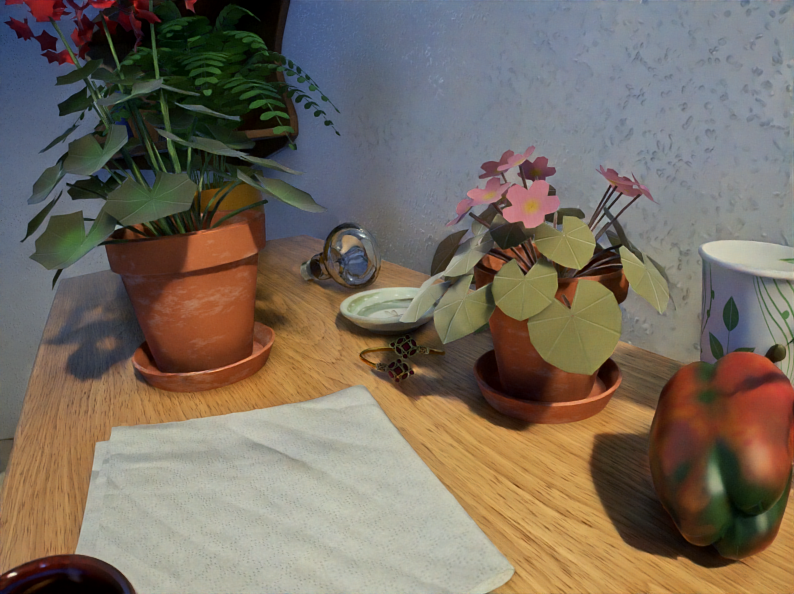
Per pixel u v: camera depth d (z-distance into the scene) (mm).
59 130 1061
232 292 366
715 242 273
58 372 398
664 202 379
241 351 393
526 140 495
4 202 1021
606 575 183
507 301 264
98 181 398
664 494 184
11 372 1106
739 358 200
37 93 1006
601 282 272
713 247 272
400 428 310
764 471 153
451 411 327
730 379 190
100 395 357
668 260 387
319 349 436
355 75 754
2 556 187
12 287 1074
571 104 437
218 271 350
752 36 279
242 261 367
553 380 303
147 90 317
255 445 287
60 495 236
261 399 352
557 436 290
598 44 394
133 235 398
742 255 275
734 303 229
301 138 979
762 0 266
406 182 695
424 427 310
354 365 402
